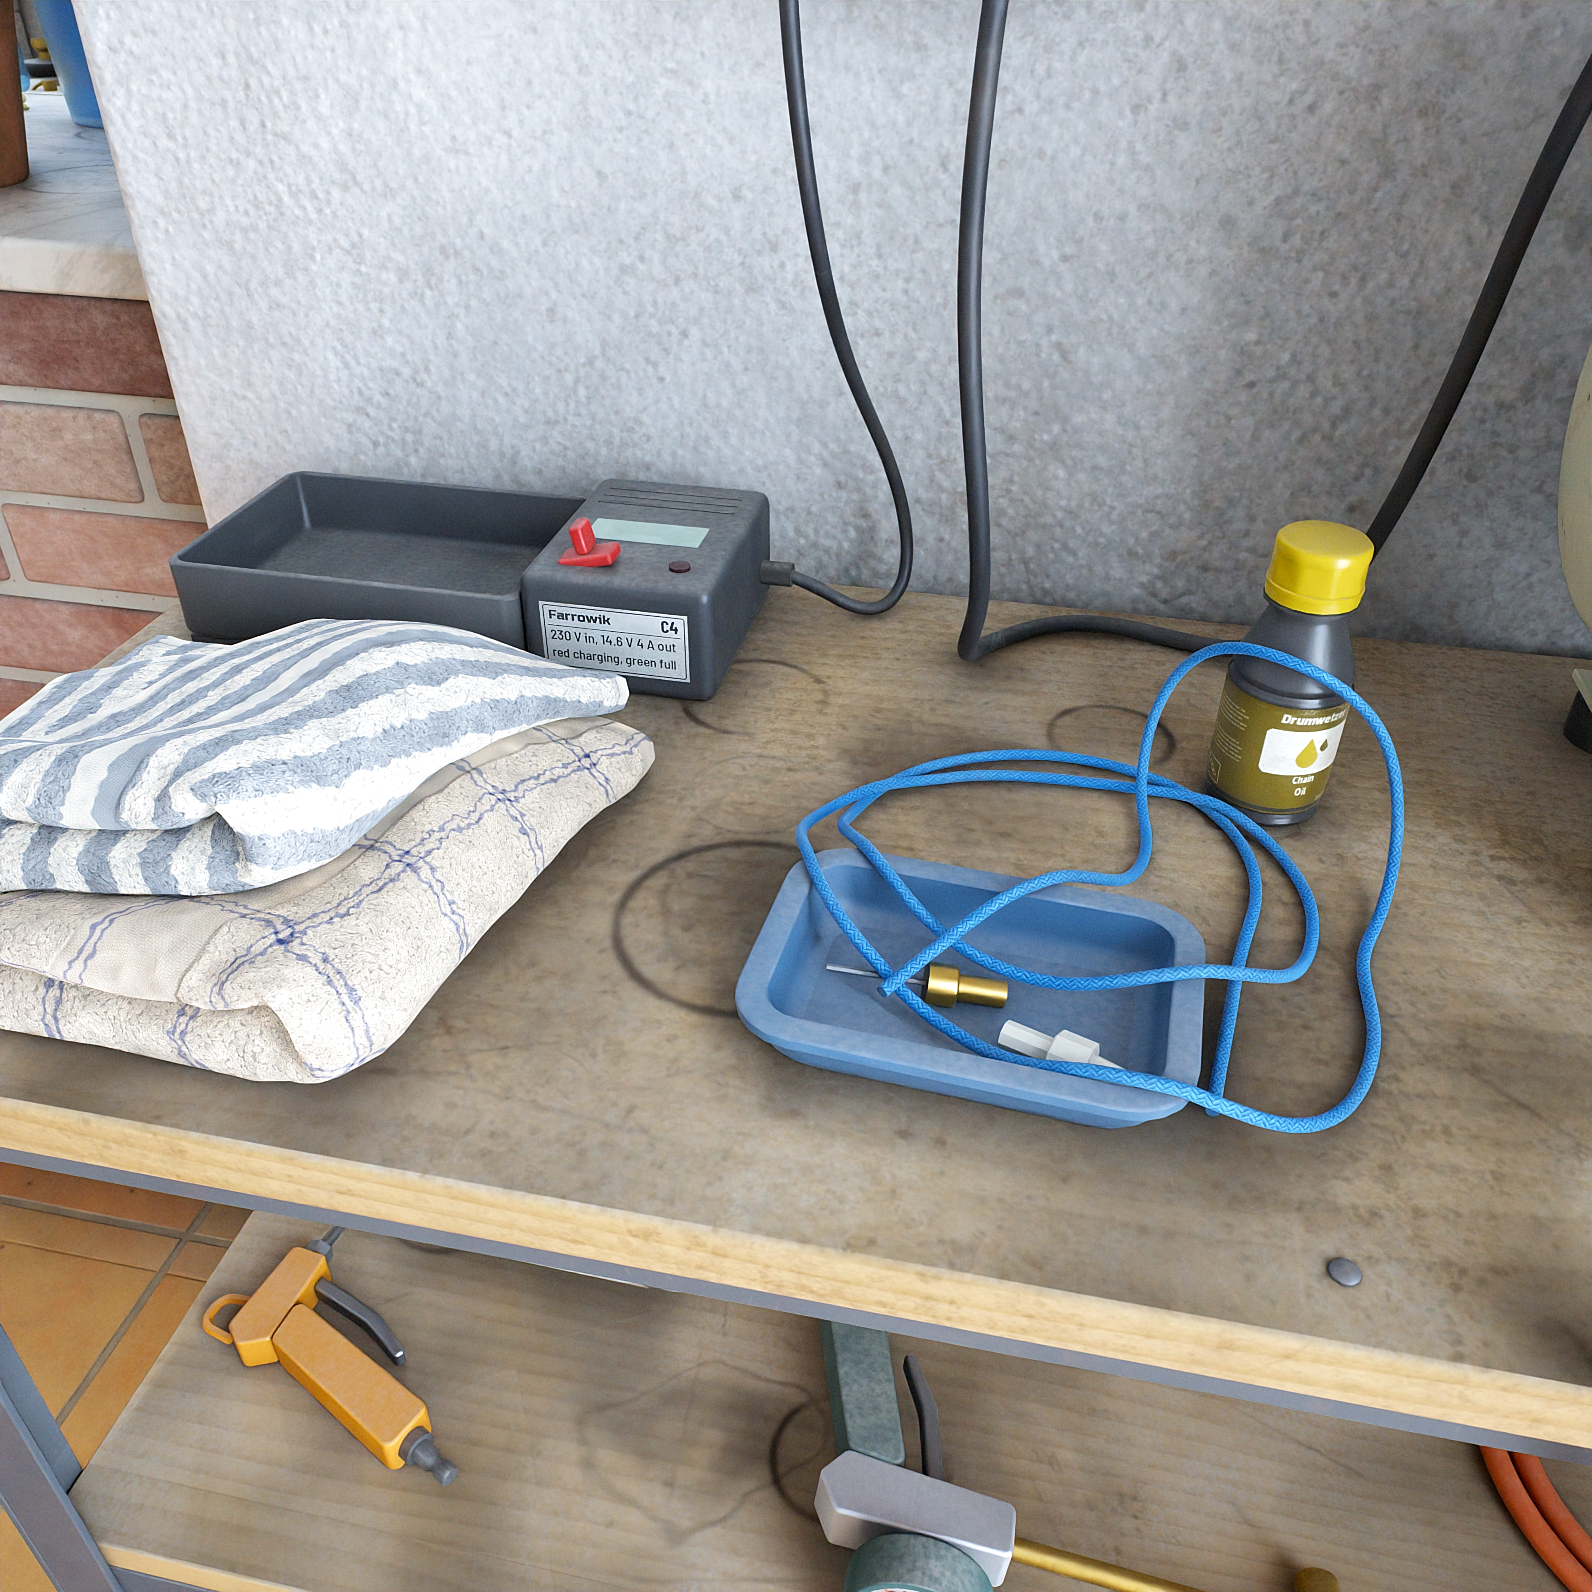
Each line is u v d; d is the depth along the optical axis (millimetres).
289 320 647
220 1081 379
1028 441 606
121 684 482
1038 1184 352
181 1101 373
